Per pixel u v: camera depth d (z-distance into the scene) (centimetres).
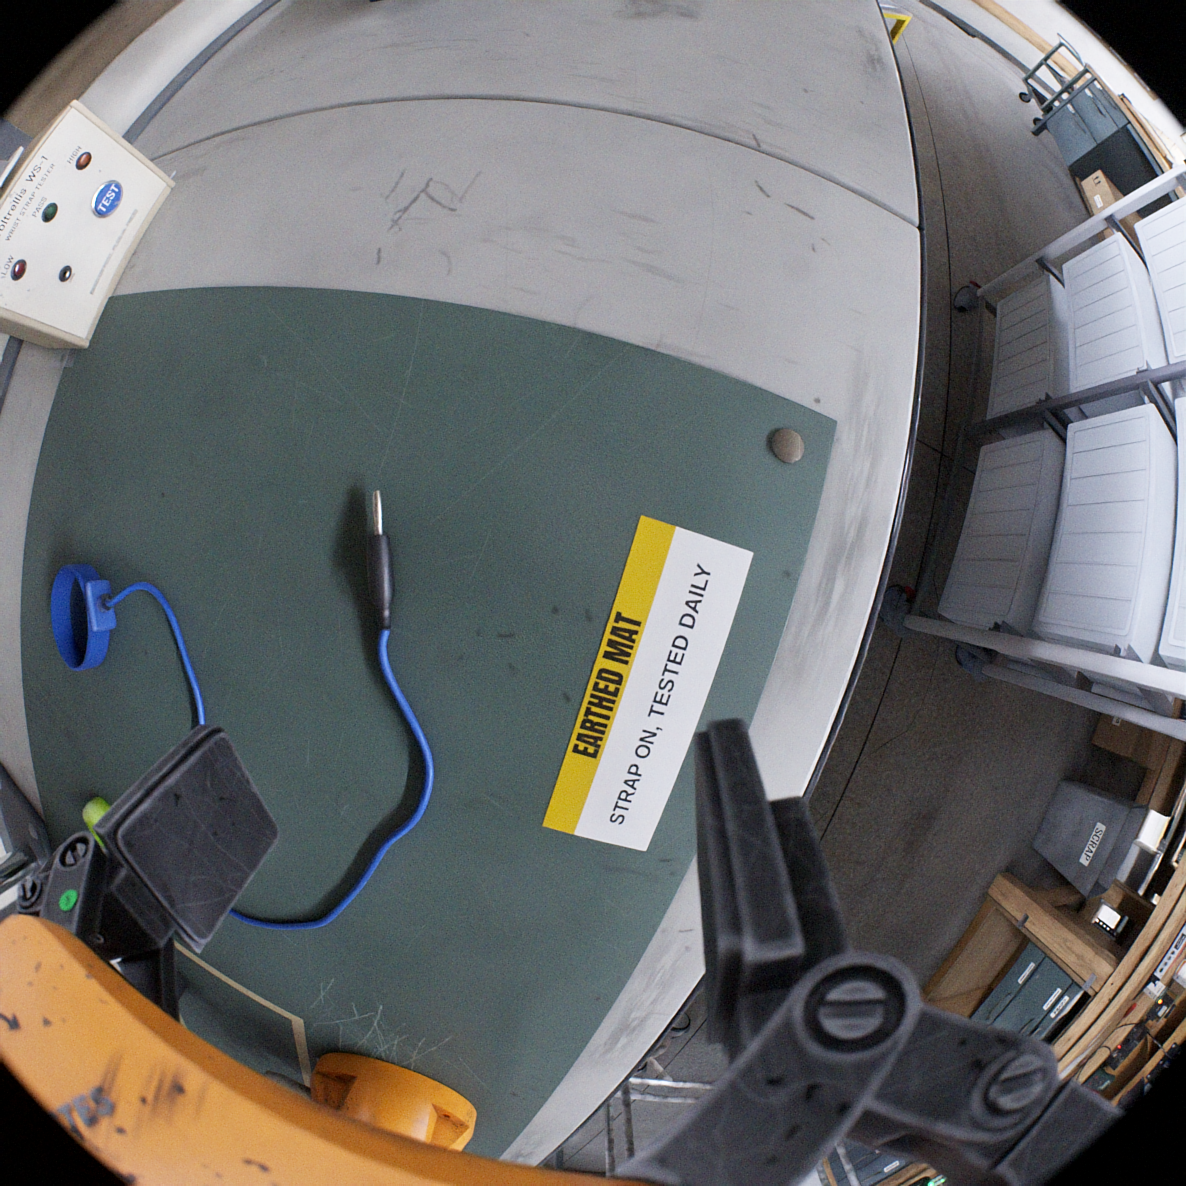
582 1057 20.7
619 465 18.4
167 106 16.0
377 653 18.8
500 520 18.5
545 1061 20.4
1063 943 67.2
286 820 19.3
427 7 16.2
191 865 6.1
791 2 15.9
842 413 18.5
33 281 9.8
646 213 18.0
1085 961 53.3
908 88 95.7
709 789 5.5
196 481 18.4
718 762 5.8
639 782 19.1
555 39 16.9
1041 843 109.0
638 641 18.8
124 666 18.9
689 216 18.0
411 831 19.3
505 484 18.4
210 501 18.4
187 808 6.4
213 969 20.3
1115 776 114.1
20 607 19.1
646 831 19.2
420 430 18.3
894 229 17.8
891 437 18.6
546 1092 20.7
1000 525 75.4
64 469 18.2
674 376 18.2
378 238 18.0
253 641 18.8
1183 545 28.2
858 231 17.9
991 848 114.5
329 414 18.2
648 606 18.7
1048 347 63.7
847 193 17.7
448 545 18.6
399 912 19.6
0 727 19.8
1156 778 91.5
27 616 18.8
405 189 17.8
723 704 18.9
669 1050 118.8
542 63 17.1
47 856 19.4
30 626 18.9
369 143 17.5
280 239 17.9
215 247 17.8
